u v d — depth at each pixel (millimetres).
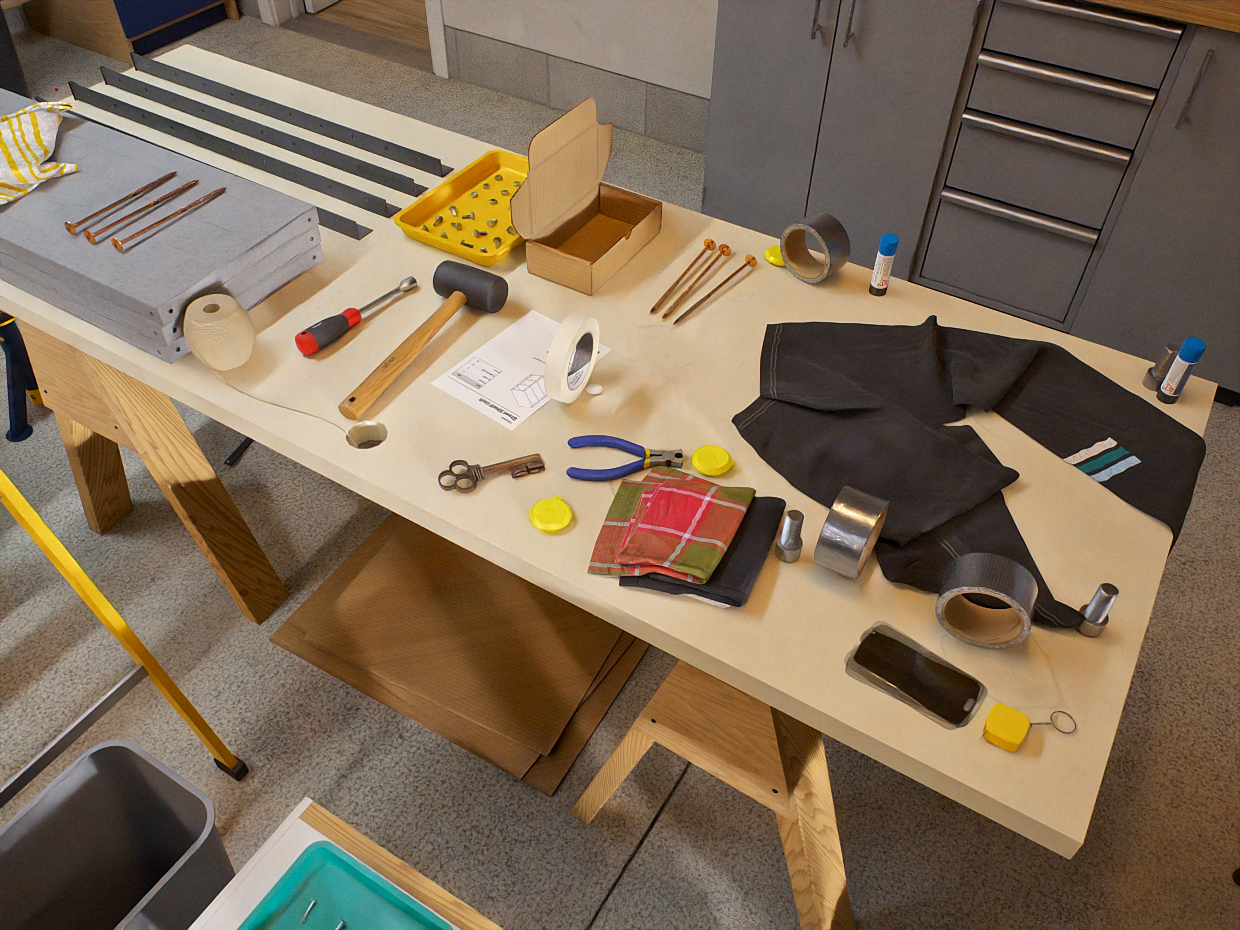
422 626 1983
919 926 1614
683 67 3199
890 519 1180
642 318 1460
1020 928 1614
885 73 2380
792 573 1132
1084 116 2227
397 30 4046
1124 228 2306
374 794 1760
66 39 3917
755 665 1046
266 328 1433
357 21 4104
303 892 1183
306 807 1261
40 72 3740
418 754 1815
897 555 1145
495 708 1855
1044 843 946
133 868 1552
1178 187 2191
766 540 1139
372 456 1254
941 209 2542
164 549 2142
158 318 1331
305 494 2259
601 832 1717
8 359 2316
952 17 2224
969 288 2636
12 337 2292
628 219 1626
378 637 1964
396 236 1602
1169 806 1762
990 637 1057
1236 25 1934
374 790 1765
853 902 1639
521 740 1811
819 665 1047
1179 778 1800
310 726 1852
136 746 1404
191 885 1344
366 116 1886
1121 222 2301
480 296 1429
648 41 3209
